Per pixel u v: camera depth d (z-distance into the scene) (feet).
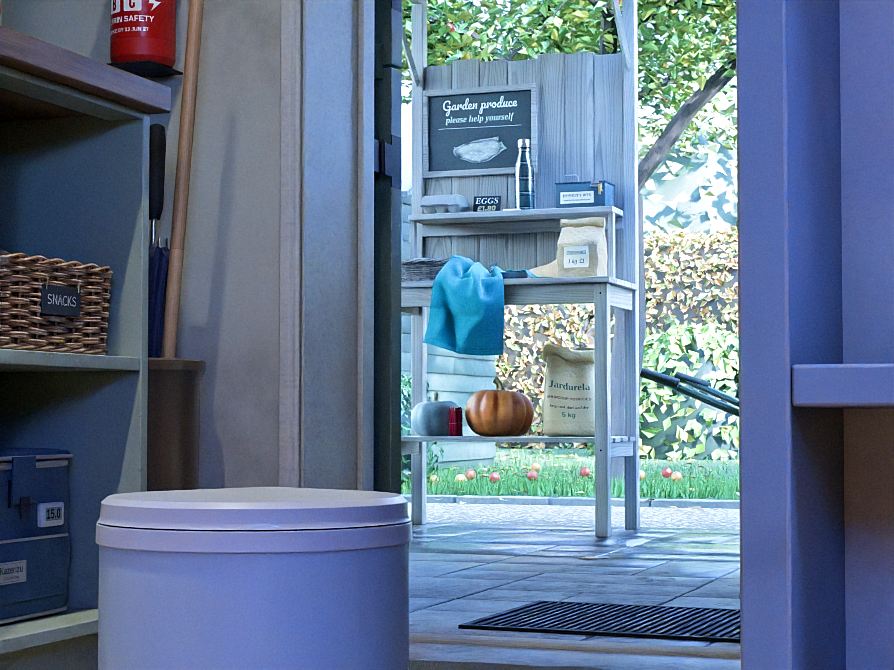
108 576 4.736
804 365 2.355
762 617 2.352
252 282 9.460
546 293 18.653
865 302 2.902
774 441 2.356
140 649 4.603
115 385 8.457
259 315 9.436
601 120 19.893
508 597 12.210
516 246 20.195
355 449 9.974
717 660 9.056
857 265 2.909
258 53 9.504
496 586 13.062
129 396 8.426
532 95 20.152
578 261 18.617
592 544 17.280
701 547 16.887
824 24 2.744
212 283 9.547
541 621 10.589
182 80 9.666
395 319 10.559
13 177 8.715
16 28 10.070
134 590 4.626
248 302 9.463
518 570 14.355
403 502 4.888
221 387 9.501
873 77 2.913
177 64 9.682
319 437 9.500
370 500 4.726
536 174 20.176
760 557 2.357
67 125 8.615
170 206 9.660
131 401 8.421
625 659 9.092
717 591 12.633
